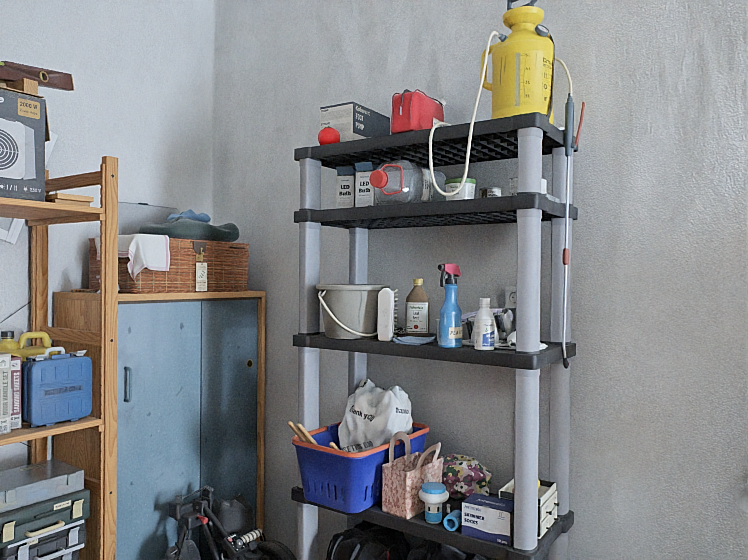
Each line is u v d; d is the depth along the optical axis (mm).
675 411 1819
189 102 2913
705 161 1773
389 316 1931
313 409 2157
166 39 2802
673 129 1826
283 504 2745
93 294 2201
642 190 1876
